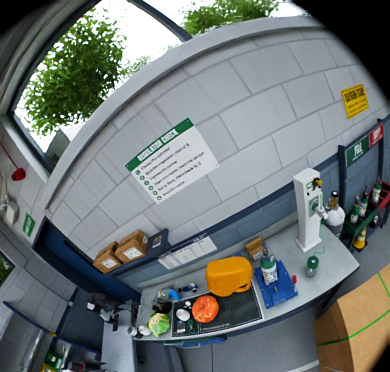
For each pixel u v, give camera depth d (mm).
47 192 790
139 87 451
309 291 465
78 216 958
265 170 665
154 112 559
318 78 241
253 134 566
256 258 841
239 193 769
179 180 752
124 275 1335
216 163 679
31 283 1184
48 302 1259
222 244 1000
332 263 439
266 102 452
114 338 1034
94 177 774
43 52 280
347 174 516
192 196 807
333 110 319
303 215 529
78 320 1465
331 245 495
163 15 236
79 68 1396
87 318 1593
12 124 567
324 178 599
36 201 900
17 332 711
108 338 1068
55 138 784
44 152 807
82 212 930
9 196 886
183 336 759
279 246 787
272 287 621
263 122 518
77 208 913
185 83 463
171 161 695
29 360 494
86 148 670
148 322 925
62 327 1223
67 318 1355
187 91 487
